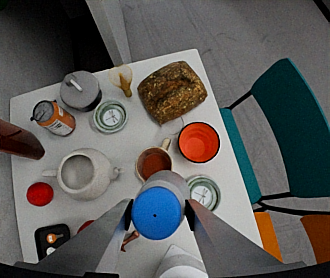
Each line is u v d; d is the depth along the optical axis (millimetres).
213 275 84
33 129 529
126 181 488
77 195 409
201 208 142
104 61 1434
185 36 1473
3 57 578
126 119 504
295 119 541
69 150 511
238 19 1510
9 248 429
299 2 1569
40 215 470
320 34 1473
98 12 514
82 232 96
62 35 1193
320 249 512
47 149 513
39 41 862
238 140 811
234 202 469
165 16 1529
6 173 500
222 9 1540
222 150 501
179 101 460
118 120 519
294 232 1108
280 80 550
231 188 477
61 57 1109
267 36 1464
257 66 1395
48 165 502
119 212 130
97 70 1417
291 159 580
